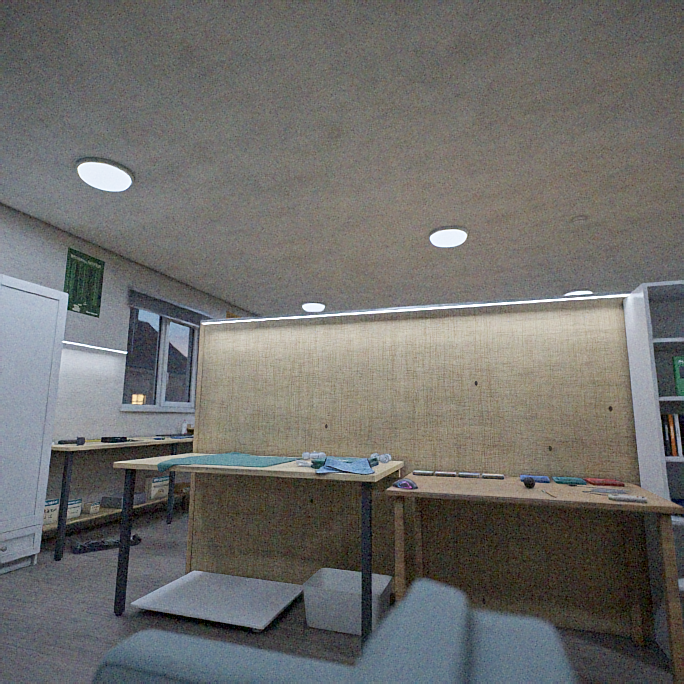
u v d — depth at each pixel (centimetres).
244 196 345.8
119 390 466.8
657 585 208.9
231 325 318.8
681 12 186.4
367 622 196.3
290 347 301.4
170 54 210.3
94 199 352.6
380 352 281.1
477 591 242.8
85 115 253.7
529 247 444.2
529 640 56.6
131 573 300.5
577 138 270.8
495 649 54.3
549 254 462.8
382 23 192.8
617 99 237.5
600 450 235.1
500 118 253.3
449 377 265.4
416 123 258.2
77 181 325.6
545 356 250.7
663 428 204.5
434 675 42.1
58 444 359.1
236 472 222.2
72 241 421.0
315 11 187.4
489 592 240.9
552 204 354.6
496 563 242.1
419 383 270.4
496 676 48.7
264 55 210.4
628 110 245.9
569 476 237.7
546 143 276.0
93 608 245.7
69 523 367.3
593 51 206.6
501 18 189.9
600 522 230.1
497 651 53.9
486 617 63.4
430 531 255.2
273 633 219.1
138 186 332.0
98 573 300.0
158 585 279.7
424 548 254.8
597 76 221.7
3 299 302.3
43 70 220.7
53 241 402.4
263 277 547.3
